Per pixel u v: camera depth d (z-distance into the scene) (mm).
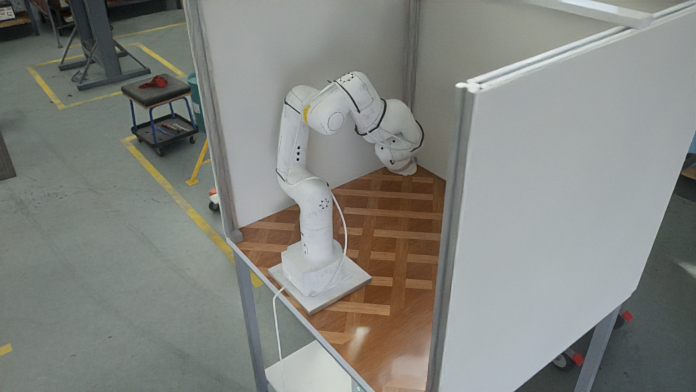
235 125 1463
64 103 4530
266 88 1471
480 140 673
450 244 768
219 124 1397
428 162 1865
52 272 2784
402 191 1776
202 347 2360
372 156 1847
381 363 1209
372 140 1302
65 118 4290
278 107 1523
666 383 2162
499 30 1441
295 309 1355
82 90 4747
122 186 3448
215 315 2515
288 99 1252
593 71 768
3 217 3194
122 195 3363
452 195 733
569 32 1284
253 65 1416
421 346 1246
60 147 3894
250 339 1826
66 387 2204
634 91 876
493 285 873
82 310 2558
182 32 6065
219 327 2453
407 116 1278
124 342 2392
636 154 997
